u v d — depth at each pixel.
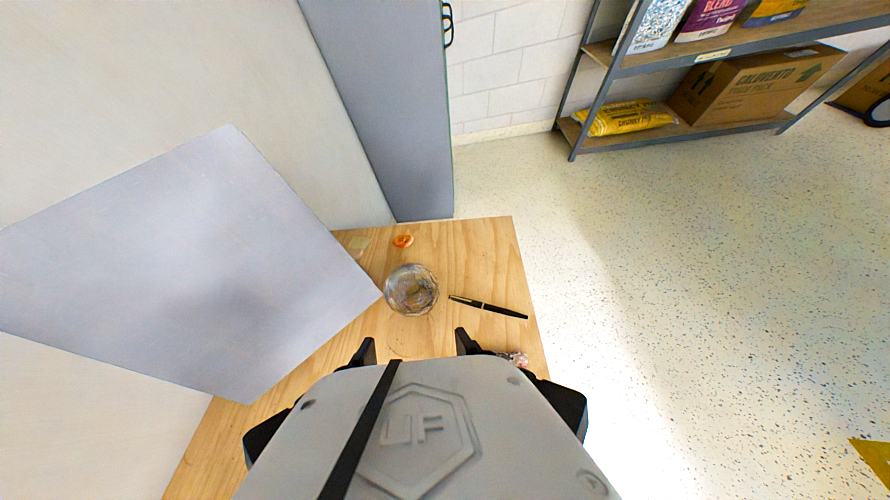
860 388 0.690
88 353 0.219
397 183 1.250
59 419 0.245
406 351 0.356
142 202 0.204
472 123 1.811
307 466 0.055
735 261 0.969
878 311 0.781
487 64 1.469
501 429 0.060
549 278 1.106
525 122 1.774
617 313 0.953
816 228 0.974
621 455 0.718
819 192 1.060
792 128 1.305
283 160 0.580
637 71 1.092
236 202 0.241
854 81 1.408
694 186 1.225
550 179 1.494
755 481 0.635
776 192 1.106
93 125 0.277
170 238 0.222
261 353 0.314
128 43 0.311
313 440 0.063
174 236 0.224
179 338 0.256
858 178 1.058
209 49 0.415
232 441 0.336
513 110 1.703
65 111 0.258
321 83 0.765
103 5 0.290
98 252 0.200
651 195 1.252
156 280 0.228
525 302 0.360
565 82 1.525
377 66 0.783
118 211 0.198
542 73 1.491
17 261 0.179
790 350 0.773
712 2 0.986
